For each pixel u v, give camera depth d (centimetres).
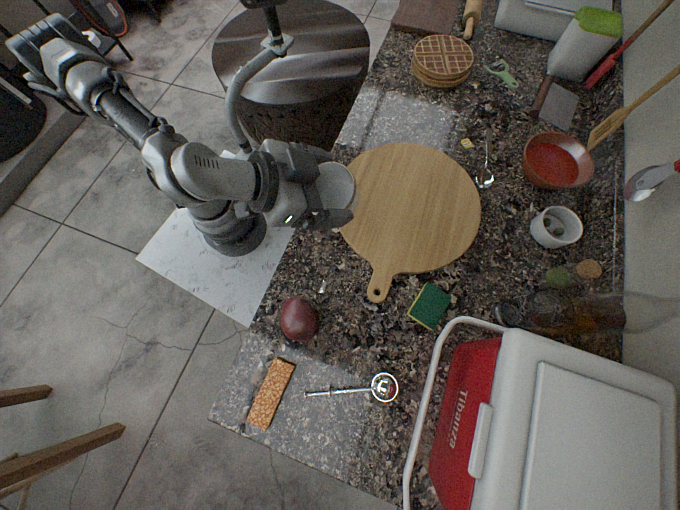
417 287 54.5
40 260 151.2
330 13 151.3
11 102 152.2
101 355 133.3
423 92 72.7
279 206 27.6
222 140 178.3
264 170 26.8
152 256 75.5
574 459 26.3
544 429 27.2
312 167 28.6
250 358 50.4
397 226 57.5
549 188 57.9
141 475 115.9
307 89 131.1
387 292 52.7
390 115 70.1
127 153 176.1
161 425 122.5
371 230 57.2
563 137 59.9
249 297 71.1
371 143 67.0
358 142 67.2
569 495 25.3
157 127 23.4
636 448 26.5
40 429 122.2
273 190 27.1
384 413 47.0
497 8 85.0
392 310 53.0
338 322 52.4
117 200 163.9
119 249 152.8
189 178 22.1
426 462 44.4
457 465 34.1
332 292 54.4
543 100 68.1
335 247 57.7
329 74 134.4
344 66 136.2
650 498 25.0
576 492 25.3
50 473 116.3
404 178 61.5
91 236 156.1
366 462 44.6
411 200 59.6
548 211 56.4
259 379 49.1
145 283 145.7
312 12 151.9
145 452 118.9
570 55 67.8
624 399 28.0
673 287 38.5
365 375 49.1
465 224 57.4
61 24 24.0
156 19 220.4
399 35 80.9
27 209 163.2
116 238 155.1
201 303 141.6
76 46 23.5
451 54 72.7
